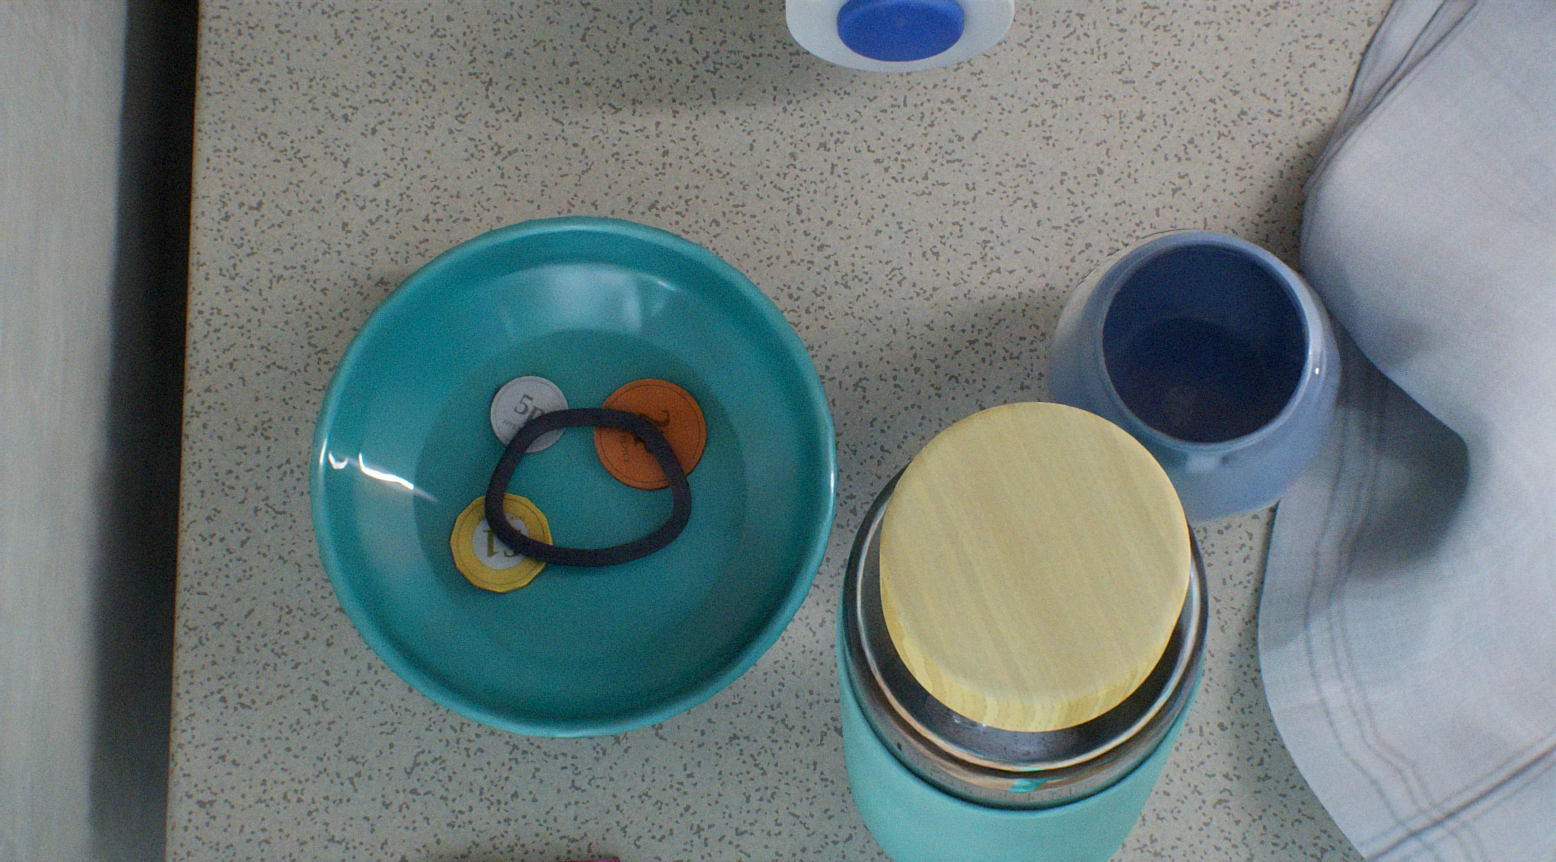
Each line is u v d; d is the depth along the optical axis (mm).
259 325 835
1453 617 790
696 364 823
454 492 818
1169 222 836
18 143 761
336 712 812
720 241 837
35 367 774
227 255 839
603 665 805
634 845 803
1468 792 784
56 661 790
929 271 834
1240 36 847
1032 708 587
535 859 803
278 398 830
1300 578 809
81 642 814
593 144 844
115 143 856
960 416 825
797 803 804
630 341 825
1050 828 670
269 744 810
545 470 818
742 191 840
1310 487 816
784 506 809
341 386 803
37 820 771
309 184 843
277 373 832
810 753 807
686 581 811
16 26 760
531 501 817
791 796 805
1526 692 800
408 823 805
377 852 804
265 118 847
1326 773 791
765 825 803
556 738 809
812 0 796
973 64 846
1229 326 828
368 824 805
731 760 807
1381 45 843
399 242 839
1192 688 657
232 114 848
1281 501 816
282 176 843
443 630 806
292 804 807
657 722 783
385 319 808
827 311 832
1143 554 591
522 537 808
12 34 757
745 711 810
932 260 835
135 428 875
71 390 807
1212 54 846
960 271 834
